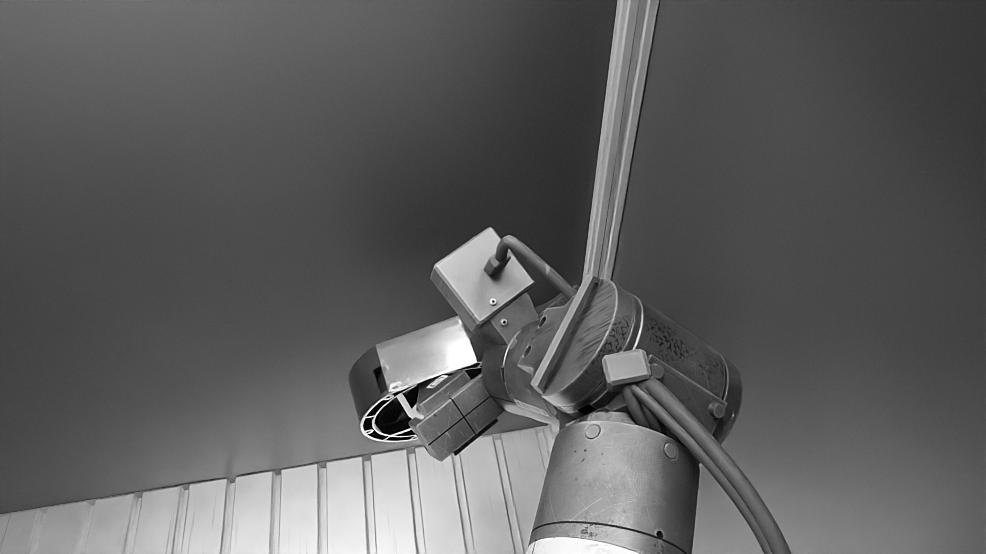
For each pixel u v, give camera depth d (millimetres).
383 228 537
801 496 327
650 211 479
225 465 757
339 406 710
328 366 656
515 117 481
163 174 467
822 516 310
